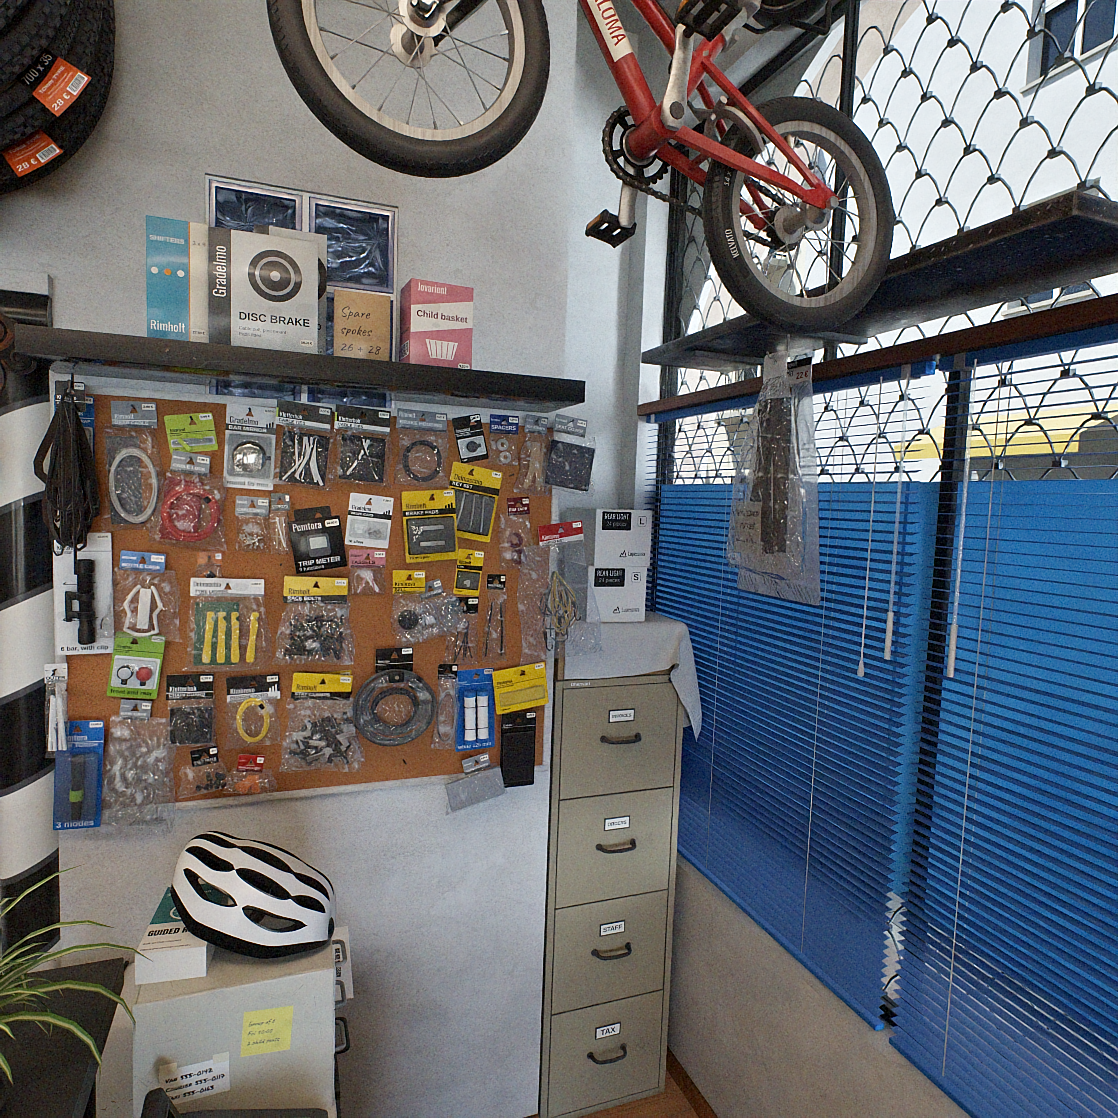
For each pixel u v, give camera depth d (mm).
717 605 2221
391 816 1896
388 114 1744
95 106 1431
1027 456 1311
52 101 1253
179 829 1718
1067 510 1299
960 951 1422
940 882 1468
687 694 2185
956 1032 1447
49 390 1551
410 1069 1976
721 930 2126
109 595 1599
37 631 1557
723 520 2186
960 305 1335
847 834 1716
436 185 1798
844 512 1808
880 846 1615
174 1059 1168
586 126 2601
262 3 1629
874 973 1623
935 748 1488
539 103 933
